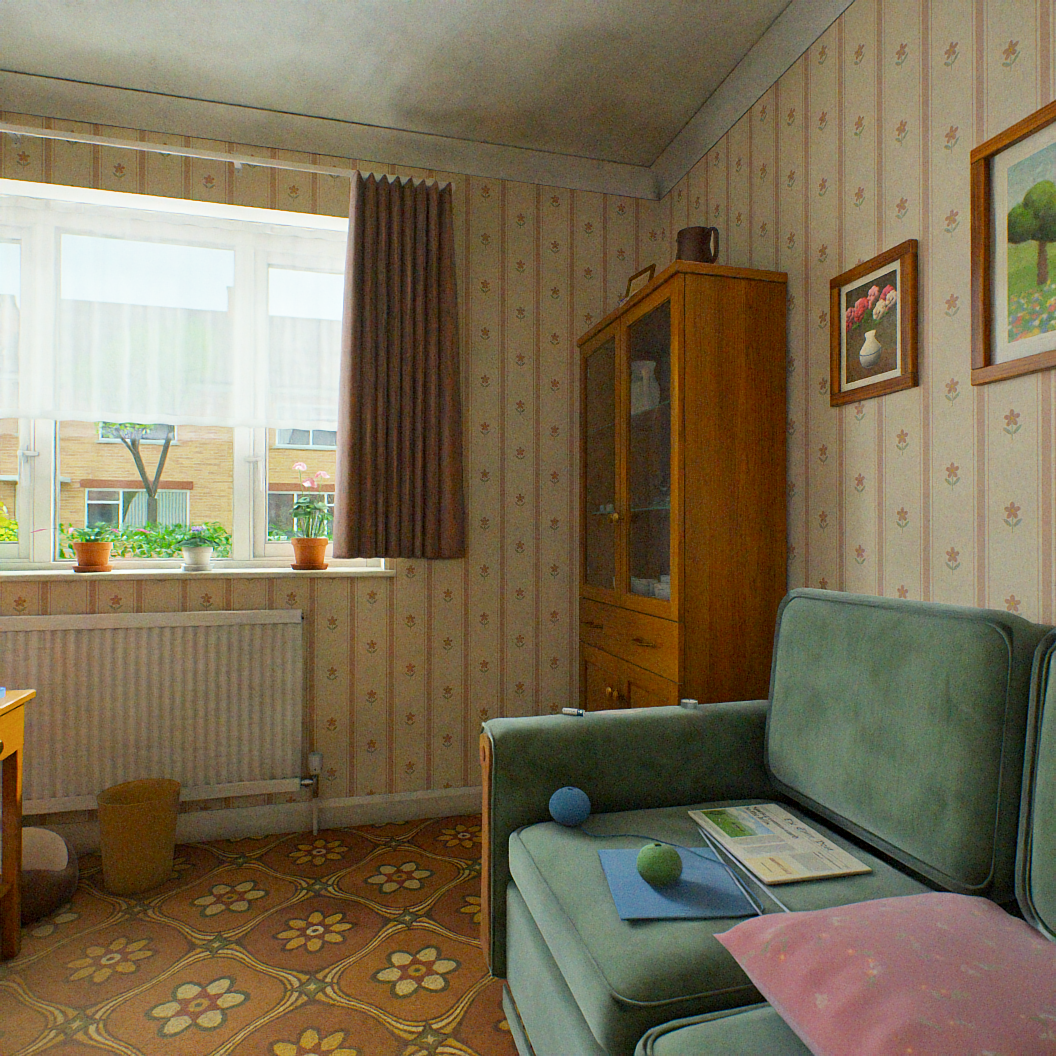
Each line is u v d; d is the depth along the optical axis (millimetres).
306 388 2454
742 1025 811
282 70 2114
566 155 2577
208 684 2275
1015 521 1311
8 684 2125
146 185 2287
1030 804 987
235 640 2292
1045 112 1235
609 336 2333
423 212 2360
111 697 2197
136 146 2192
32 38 1980
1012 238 1312
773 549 1934
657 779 1530
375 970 1625
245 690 2299
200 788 2260
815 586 1858
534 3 1845
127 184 2273
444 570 2531
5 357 2211
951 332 1450
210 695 2275
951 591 1447
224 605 2339
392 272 2390
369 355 2346
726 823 1338
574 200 2671
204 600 2323
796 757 1405
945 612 1155
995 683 1048
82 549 2241
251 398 2401
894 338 1582
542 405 2632
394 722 2481
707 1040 793
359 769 2449
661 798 1532
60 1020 1456
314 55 2047
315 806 2354
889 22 1617
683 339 1867
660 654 1956
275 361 2418
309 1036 1412
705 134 2385
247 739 2299
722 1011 870
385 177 2318
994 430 1354
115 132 2265
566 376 2657
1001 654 1050
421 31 1949
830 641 1357
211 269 2365
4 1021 1453
